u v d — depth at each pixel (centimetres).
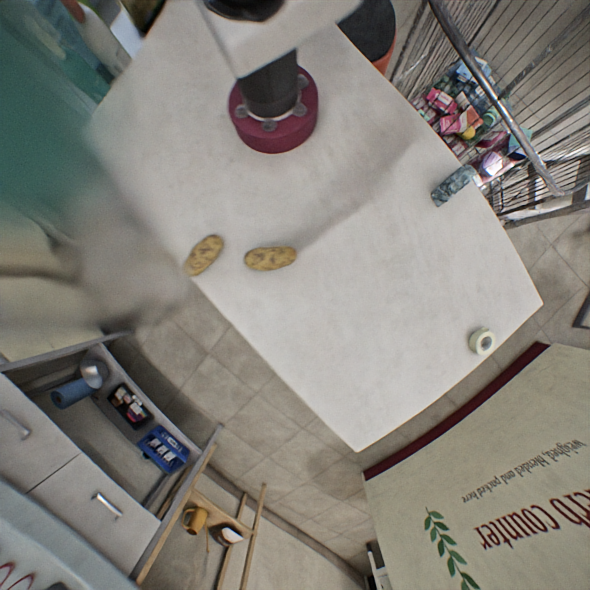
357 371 37.4
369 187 32.2
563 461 64.0
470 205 31.1
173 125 32.5
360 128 30.7
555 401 76.9
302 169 32.6
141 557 52.3
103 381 90.9
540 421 75.5
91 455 84.3
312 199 33.3
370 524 139.5
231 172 33.4
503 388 100.6
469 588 58.1
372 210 32.8
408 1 82.6
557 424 71.3
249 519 124.7
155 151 33.5
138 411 96.4
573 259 95.7
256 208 34.2
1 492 42.9
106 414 102.4
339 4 15.0
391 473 111.6
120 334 110.4
